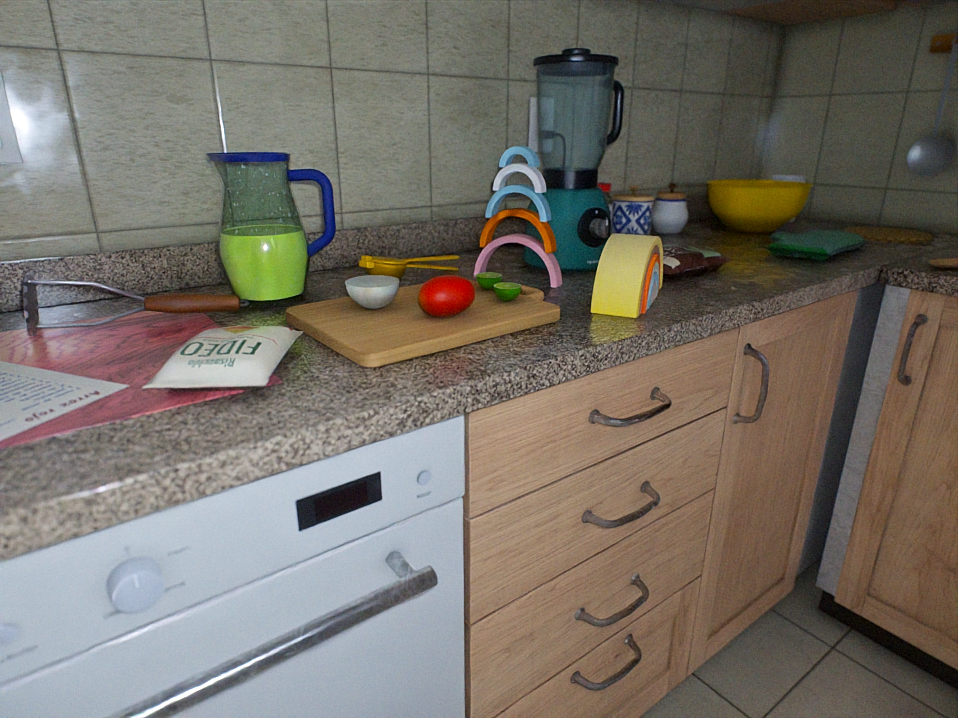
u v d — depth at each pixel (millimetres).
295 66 1030
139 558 494
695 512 1065
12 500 428
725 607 1280
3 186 844
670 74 1589
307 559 599
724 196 1567
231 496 531
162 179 957
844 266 1191
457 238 1306
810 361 1200
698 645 1230
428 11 1145
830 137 1792
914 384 1215
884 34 1635
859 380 1419
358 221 1176
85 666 499
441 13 1161
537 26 1300
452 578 736
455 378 643
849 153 1761
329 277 1087
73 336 767
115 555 485
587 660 981
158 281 979
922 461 1239
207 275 1021
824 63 1765
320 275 1102
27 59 823
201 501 516
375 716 721
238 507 538
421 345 700
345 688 680
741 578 1289
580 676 964
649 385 874
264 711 621
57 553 459
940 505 1229
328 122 1089
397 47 1128
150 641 527
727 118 1786
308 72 1045
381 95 1134
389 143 1170
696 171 1766
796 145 1873
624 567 971
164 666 541
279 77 1019
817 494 1458
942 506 1227
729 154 1840
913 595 1305
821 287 1065
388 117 1154
